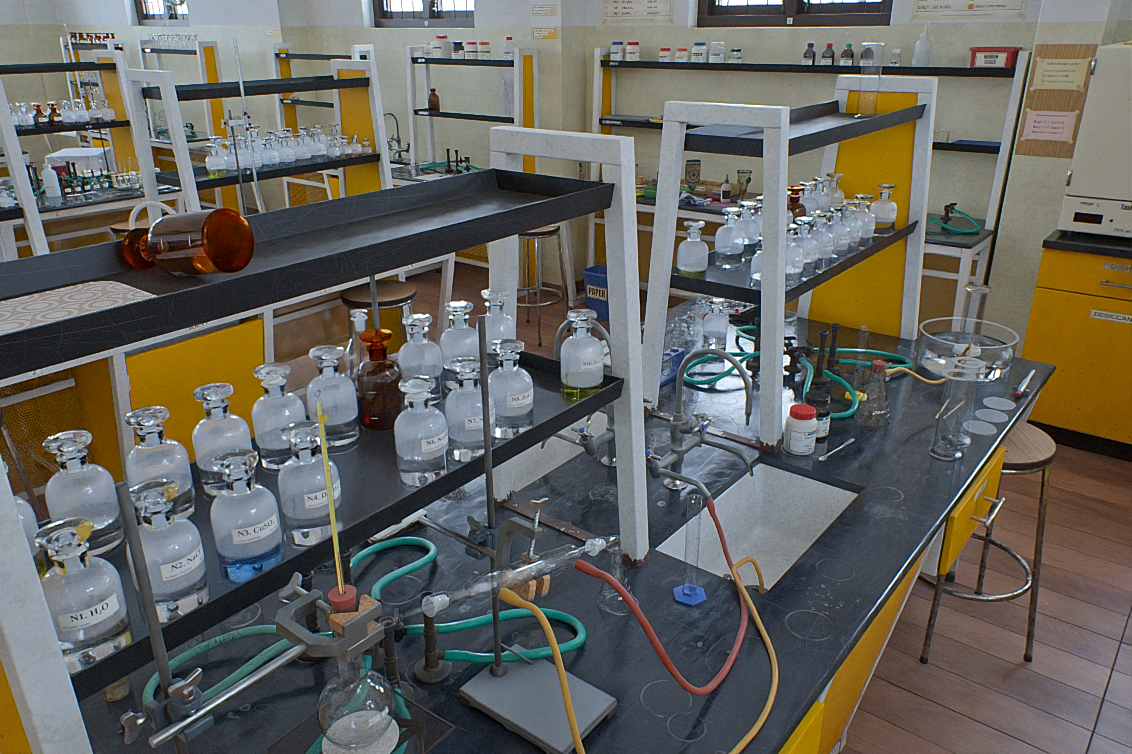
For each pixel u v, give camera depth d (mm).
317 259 974
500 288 1625
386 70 6624
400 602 1532
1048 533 3169
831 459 2005
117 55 5297
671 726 1260
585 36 5412
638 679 1349
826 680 1350
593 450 1908
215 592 1007
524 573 1178
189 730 779
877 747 2258
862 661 1799
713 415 2231
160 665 787
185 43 8204
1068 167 3800
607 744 1230
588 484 1910
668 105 1926
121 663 876
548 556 1657
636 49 5075
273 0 6823
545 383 1566
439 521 1777
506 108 5995
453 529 1748
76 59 8898
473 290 6056
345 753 957
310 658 1394
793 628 1457
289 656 859
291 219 1233
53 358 785
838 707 1808
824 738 1851
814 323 2884
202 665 1392
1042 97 3773
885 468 1963
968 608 2776
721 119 1857
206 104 7463
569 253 5382
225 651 1421
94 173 5702
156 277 1036
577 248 5855
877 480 1913
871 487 1885
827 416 2077
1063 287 3550
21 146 9662
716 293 2043
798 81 4669
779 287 1902
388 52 6552
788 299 1993
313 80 3989
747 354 2475
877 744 2267
